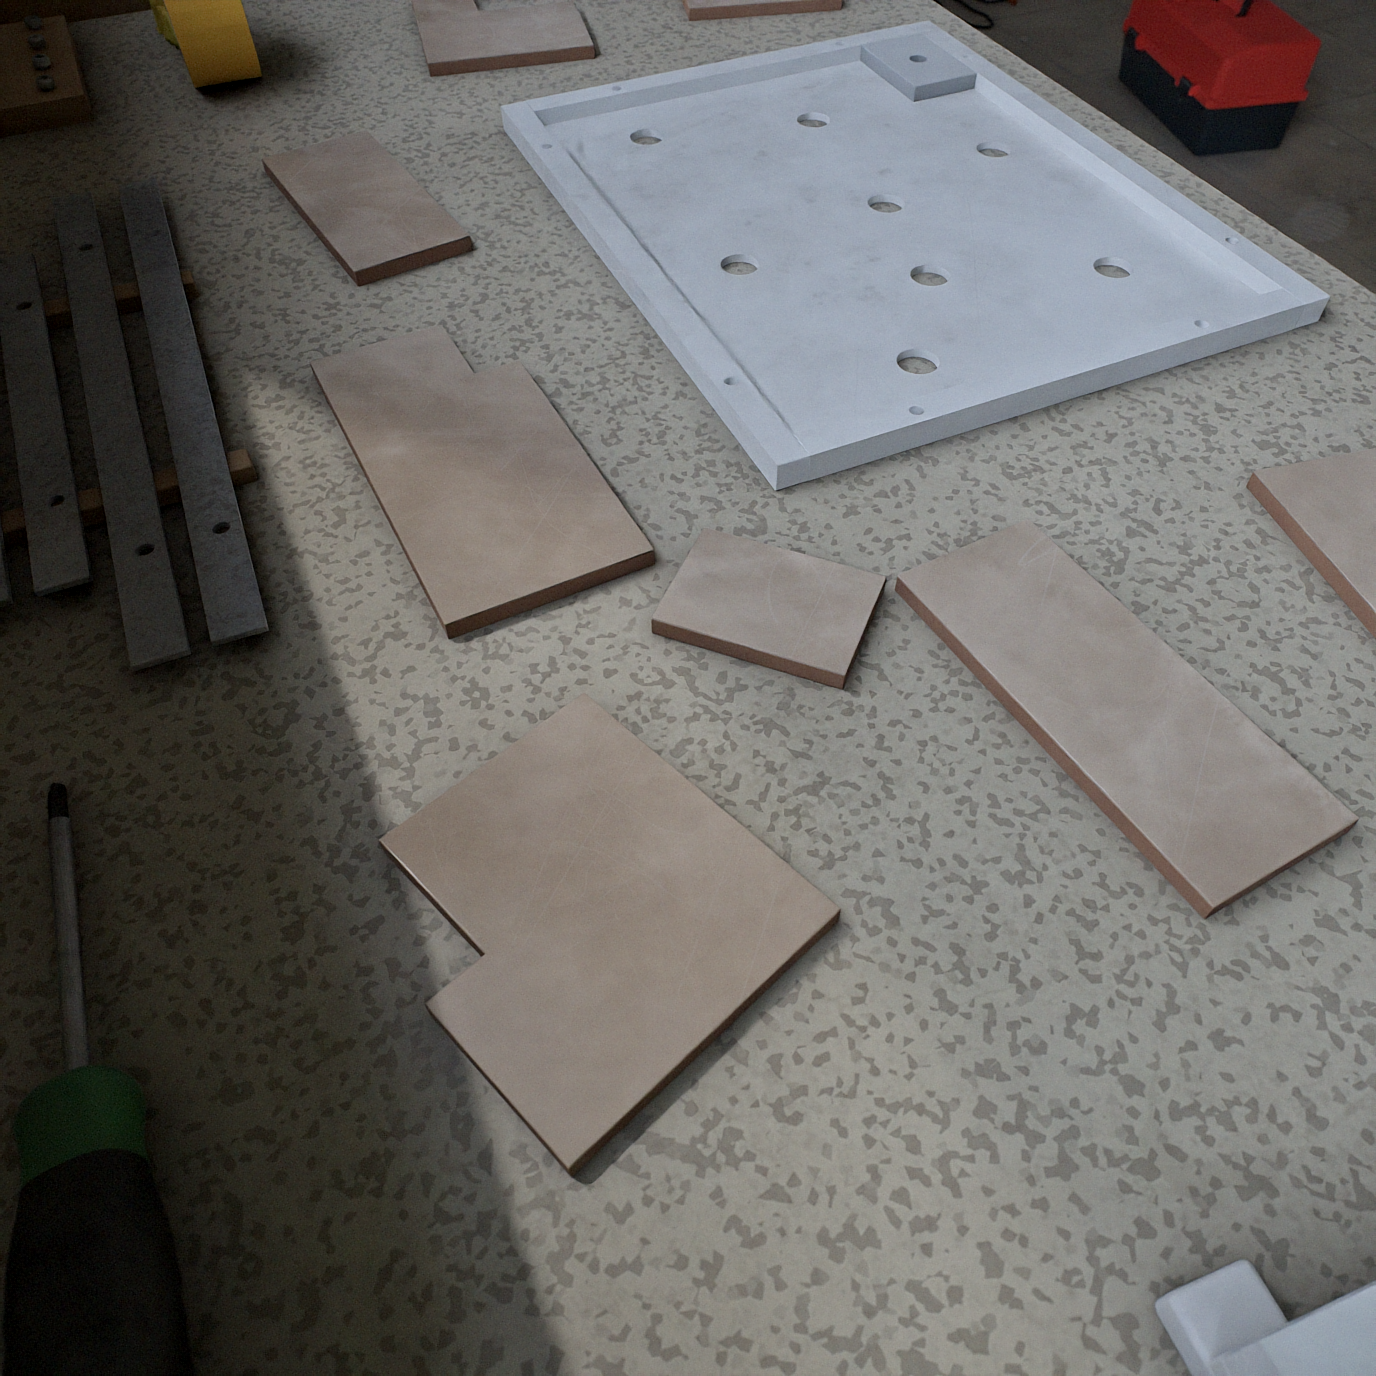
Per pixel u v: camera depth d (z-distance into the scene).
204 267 0.524
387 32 0.691
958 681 0.365
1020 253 0.521
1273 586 0.391
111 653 0.375
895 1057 0.287
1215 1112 0.278
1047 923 0.311
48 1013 0.296
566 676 0.367
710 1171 0.270
